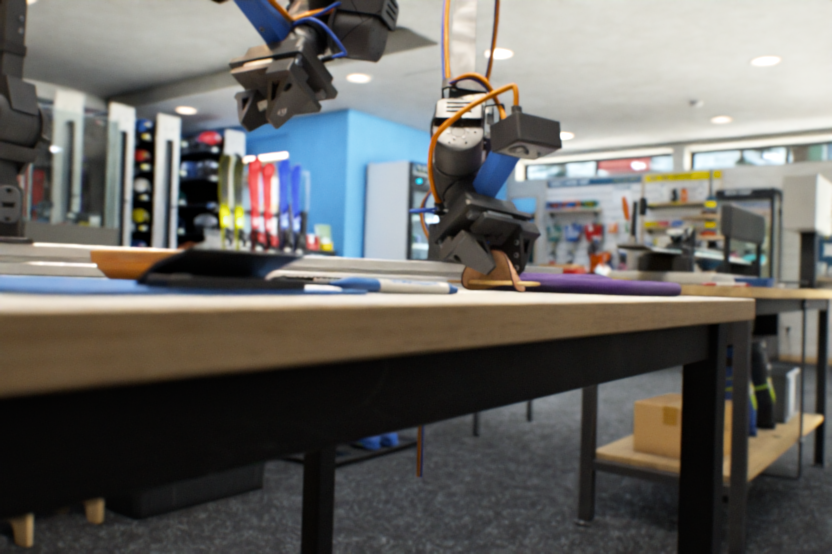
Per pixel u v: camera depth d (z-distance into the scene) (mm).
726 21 4707
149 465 298
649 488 2723
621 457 2277
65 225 5179
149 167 7441
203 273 375
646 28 4882
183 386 311
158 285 332
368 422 407
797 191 2890
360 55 795
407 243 7307
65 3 5241
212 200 8434
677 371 6567
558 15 4698
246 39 5914
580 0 4438
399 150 8151
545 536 2169
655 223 8695
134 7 5276
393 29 817
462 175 847
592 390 2296
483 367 502
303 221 6362
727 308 863
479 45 5347
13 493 256
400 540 2096
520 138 762
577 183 9376
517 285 788
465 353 484
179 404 309
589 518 2292
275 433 353
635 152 8974
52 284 355
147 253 605
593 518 2315
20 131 926
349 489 2584
